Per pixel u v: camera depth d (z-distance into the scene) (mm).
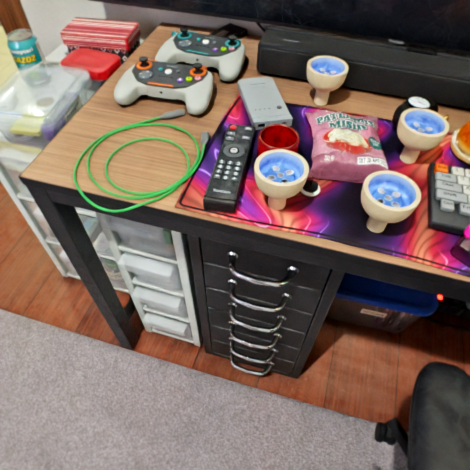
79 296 1265
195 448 994
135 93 695
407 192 495
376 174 495
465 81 667
